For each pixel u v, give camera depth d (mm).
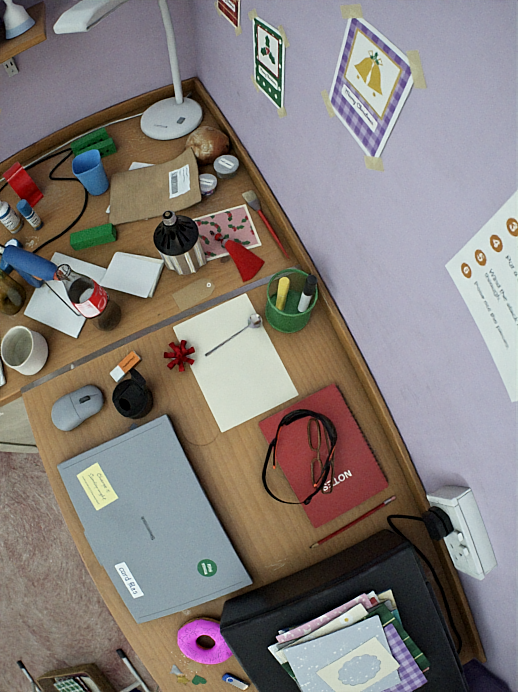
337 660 424
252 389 702
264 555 629
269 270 759
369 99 328
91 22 386
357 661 423
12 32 379
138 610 571
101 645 1275
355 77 326
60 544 1395
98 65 692
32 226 761
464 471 468
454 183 288
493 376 346
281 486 661
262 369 711
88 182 738
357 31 276
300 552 632
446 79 226
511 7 127
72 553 1388
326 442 644
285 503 654
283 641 446
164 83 844
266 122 614
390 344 559
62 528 1415
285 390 702
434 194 321
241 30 488
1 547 1365
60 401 654
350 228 522
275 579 618
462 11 164
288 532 641
